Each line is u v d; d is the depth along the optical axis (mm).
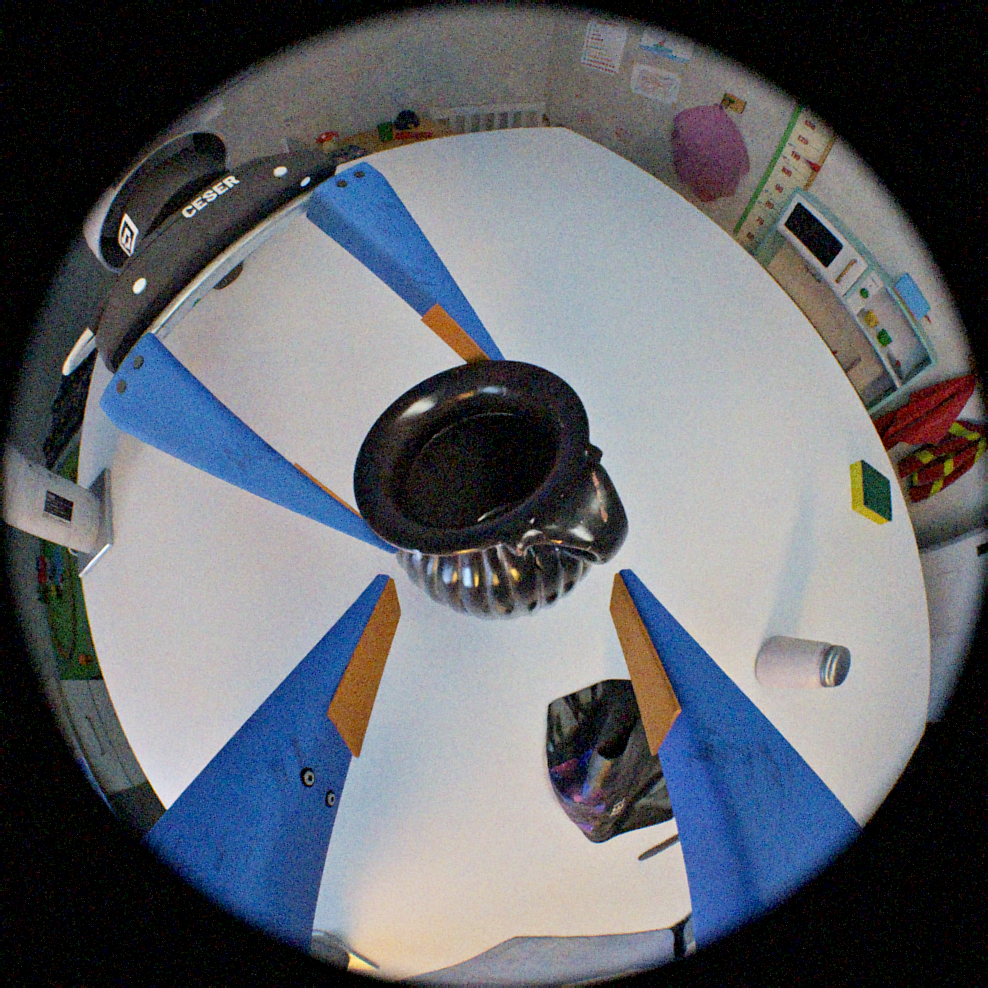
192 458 85
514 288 401
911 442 591
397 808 244
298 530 313
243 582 296
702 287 428
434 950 162
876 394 761
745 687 284
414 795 250
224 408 90
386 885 207
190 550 300
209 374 359
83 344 56
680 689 53
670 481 340
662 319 400
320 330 377
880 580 316
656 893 202
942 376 409
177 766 220
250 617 287
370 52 591
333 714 51
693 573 316
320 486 111
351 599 299
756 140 573
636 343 385
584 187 495
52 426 728
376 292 394
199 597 287
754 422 366
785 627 301
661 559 319
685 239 466
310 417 345
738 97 440
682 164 916
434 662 288
